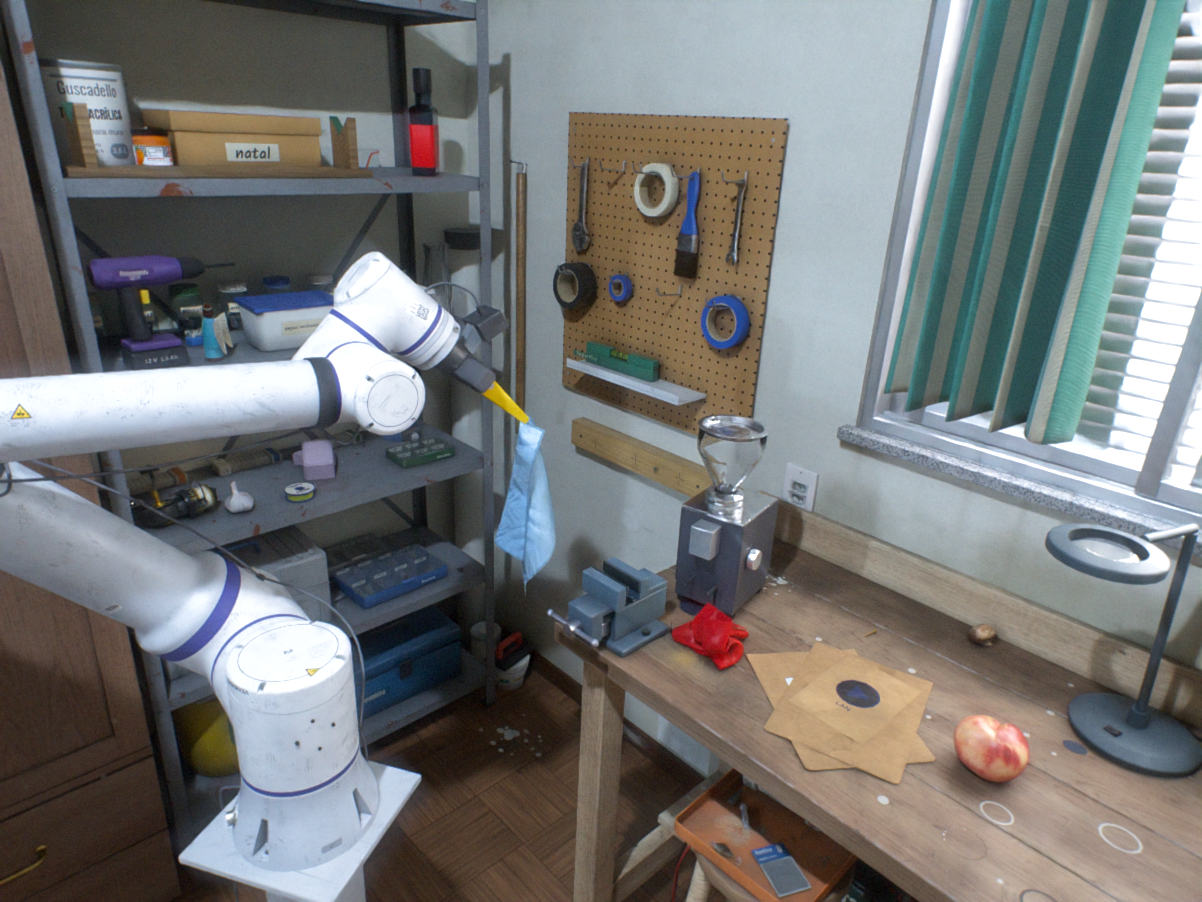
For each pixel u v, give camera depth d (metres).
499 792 2.226
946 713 1.282
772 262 1.672
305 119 1.784
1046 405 1.202
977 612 1.499
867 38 1.425
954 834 1.061
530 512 1.408
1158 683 1.305
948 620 1.529
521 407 2.398
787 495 1.768
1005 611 1.460
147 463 1.997
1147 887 1.003
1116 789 1.151
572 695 2.588
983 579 1.498
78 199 1.739
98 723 1.566
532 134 2.121
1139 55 1.023
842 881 1.313
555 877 1.986
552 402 2.324
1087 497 1.340
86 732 1.556
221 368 0.953
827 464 1.687
